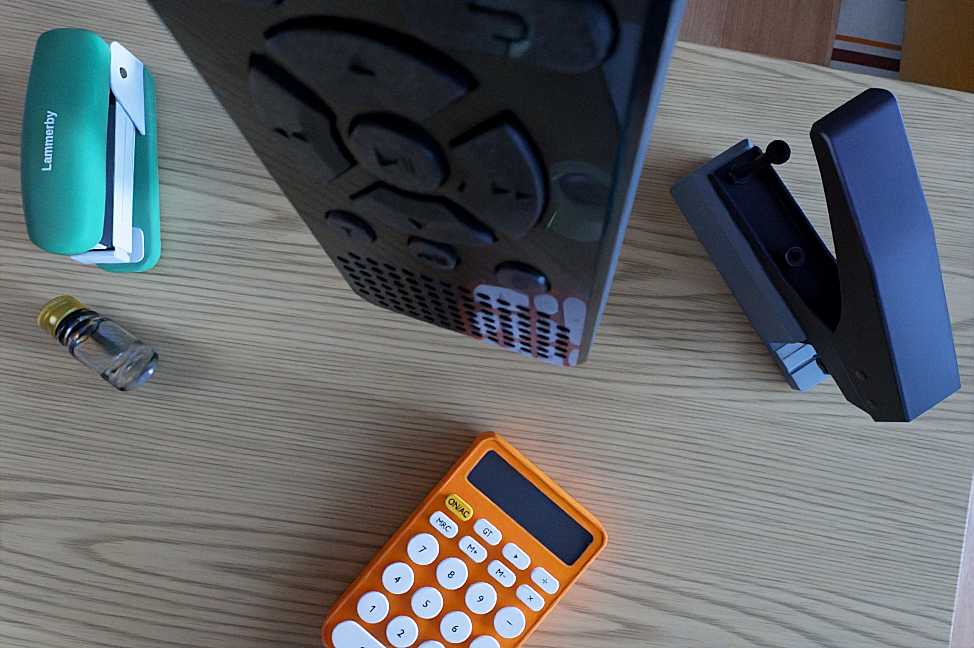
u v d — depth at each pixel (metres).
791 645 0.277
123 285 0.268
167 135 0.270
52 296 0.267
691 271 0.279
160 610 0.266
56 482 0.265
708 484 0.277
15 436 0.265
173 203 0.270
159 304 0.268
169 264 0.269
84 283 0.267
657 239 0.278
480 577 0.258
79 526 0.265
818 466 0.279
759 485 0.278
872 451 0.281
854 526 0.280
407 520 0.265
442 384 0.273
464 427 0.273
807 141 0.282
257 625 0.268
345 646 0.252
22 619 0.263
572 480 0.275
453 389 0.273
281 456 0.269
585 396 0.276
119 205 0.243
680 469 0.277
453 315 0.077
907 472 0.281
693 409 0.277
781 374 0.279
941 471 0.282
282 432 0.270
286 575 0.268
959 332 0.283
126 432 0.267
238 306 0.270
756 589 0.277
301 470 0.270
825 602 0.278
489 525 0.256
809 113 0.282
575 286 0.055
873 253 0.185
